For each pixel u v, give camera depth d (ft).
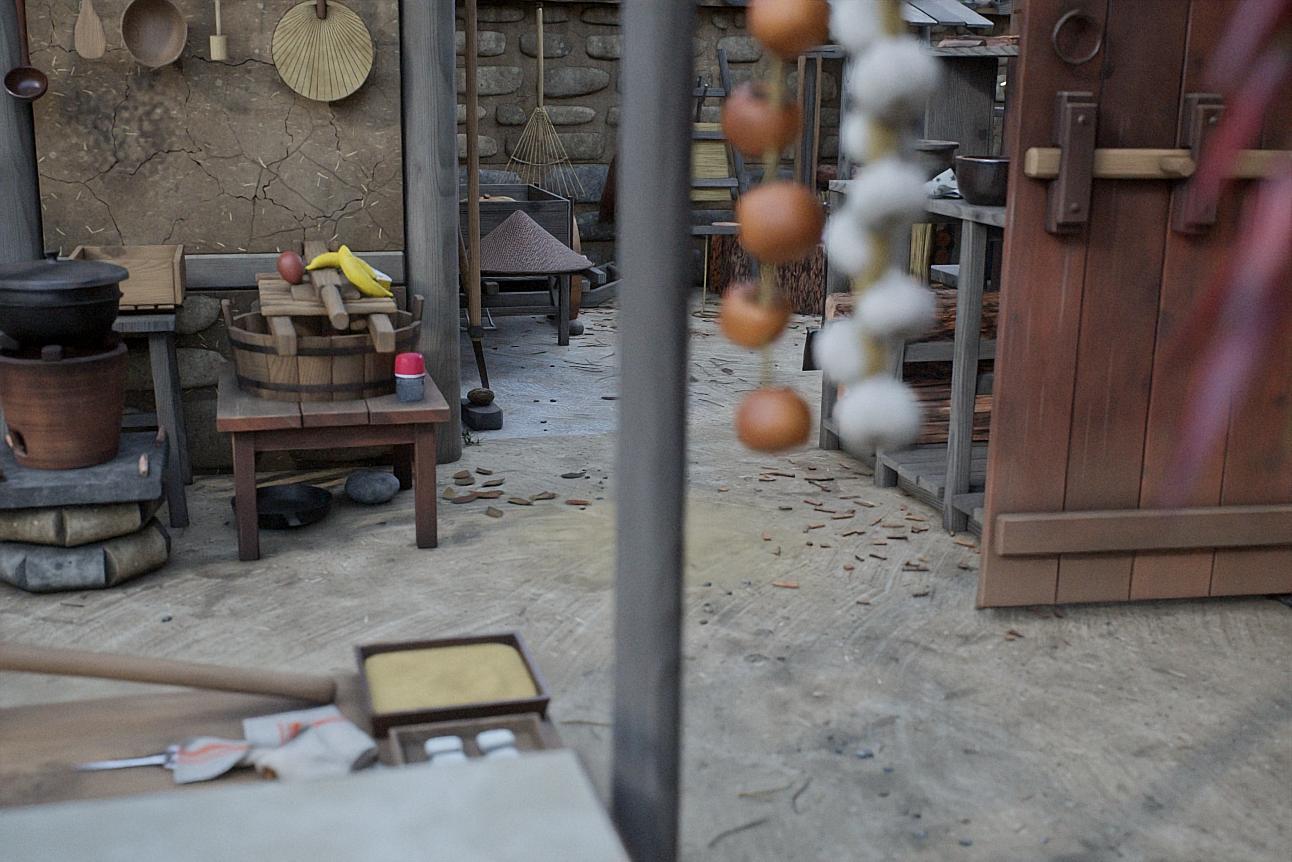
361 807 3.938
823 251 21.400
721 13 23.318
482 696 6.557
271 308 10.369
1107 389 9.410
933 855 6.758
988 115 13.680
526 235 17.072
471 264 14.288
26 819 3.846
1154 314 9.340
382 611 9.648
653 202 3.876
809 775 7.505
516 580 10.274
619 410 4.075
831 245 3.164
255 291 12.481
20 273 9.507
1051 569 9.642
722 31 23.432
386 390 10.900
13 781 5.965
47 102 11.741
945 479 11.535
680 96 3.829
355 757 5.906
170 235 12.231
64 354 9.725
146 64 11.540
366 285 10.845
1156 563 9.773
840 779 7.468
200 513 11.667
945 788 7.394
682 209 3.904
